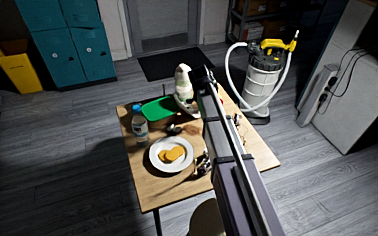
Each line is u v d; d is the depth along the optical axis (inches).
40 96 94.10
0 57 81.94
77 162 72.57
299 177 69.80
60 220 60.31
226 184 19.23
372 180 69.41
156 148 39.54
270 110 89.88
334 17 144.37
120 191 66.04
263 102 77.59
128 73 105.78
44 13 73.36
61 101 92.14
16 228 58.84
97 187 66.81
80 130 81.72
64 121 84.64
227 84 100.94
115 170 70.74
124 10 100.05
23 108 89.15
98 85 99.46
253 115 83.56
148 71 106.64
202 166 36.23
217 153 21.78
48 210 62.08
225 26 123.37
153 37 113.51
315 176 70.10
